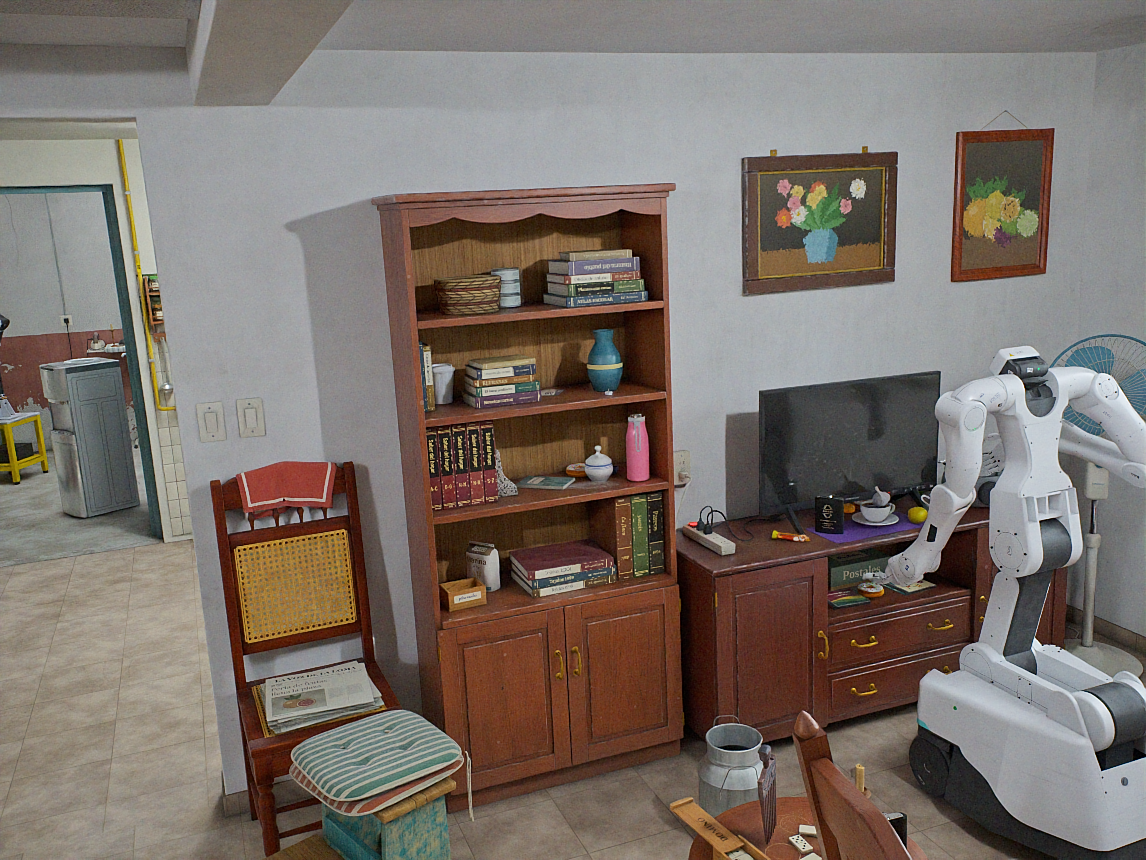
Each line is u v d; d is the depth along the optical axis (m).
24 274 8.488
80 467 6.573
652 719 3.343
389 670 3.341
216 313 2.949
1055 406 2.896
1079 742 2.720
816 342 3.707
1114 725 2.731
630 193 2.991
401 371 3.032
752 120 3.452
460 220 3.134
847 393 3.509
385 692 2.995
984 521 3.508
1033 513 2.873
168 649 4.518
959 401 2.808
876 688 3.505
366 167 3.026
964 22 3.027
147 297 5.684
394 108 3.024
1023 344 4.057
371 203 3.050
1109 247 3.961
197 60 2.257
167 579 5.415
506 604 3.122
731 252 3.515
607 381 3.181
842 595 3.553
